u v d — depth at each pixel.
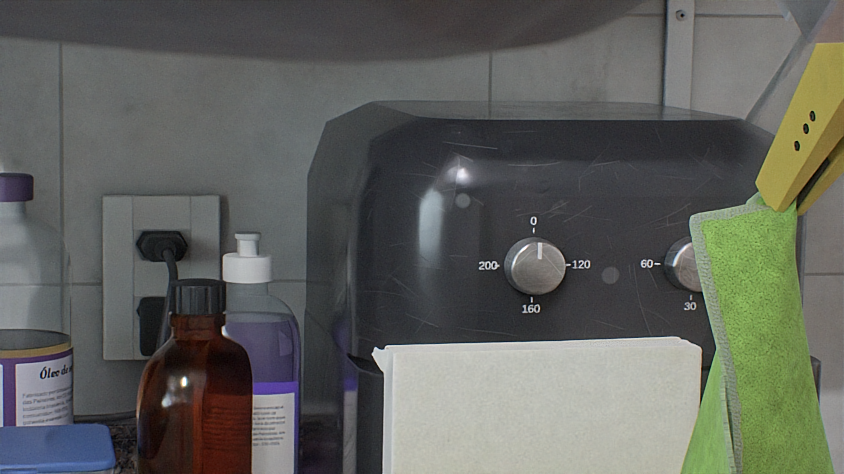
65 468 1.007
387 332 1.033
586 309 1.027
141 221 1.303
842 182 1.415
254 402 1.144
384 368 0.877
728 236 0.690
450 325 1.017
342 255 1.076
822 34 0.586
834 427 1.441
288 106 1.323
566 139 1.032
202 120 1.312
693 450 0.721
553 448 0.884
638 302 1.032
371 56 0.081
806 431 0.706
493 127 1.035
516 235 1.013
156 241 1.279
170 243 1.274
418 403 0.866
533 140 1.027
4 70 1.281
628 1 0.087
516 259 1.002
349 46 0.078
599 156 1.027
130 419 1.325
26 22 0.080
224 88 1.312
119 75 1.296
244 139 1.320
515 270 1.002
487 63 1.347
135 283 1.309
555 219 1.016
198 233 1.312
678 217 1.030
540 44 0.085
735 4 1.379
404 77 1.337
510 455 0.879
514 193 1.013
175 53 0.087
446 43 0.078
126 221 1.301
